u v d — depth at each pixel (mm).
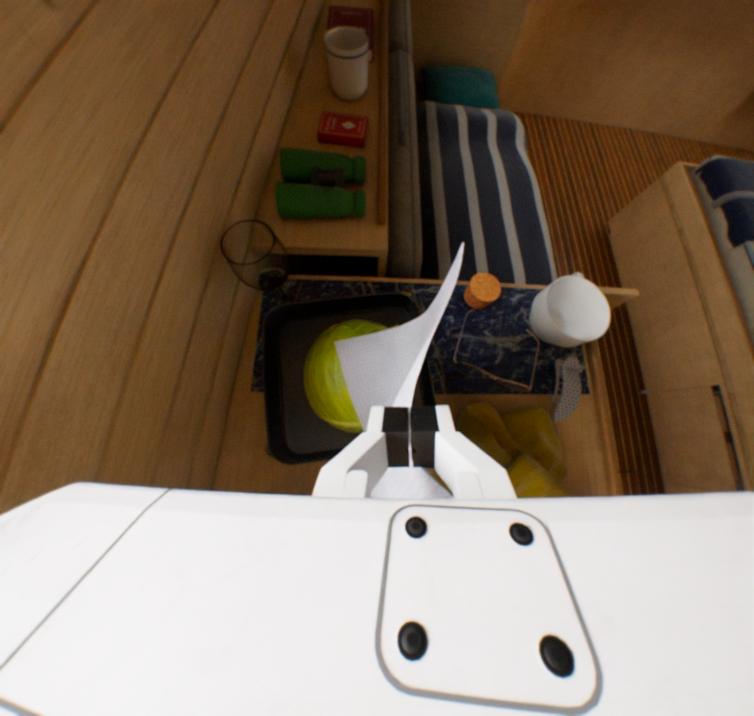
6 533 50
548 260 806
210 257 345
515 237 826
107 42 177
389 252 493
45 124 152
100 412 214
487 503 54
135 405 248
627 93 1648
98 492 61
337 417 321
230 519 53
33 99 144
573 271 1511
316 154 426
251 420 425
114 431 228
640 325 1352
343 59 454
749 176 1016
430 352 472
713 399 1025
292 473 411
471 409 412
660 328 1248
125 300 227
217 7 278
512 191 871
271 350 419
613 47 1423
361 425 323
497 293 464
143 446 262
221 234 359
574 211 1623
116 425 230
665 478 1242
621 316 1463
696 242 1086
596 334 422
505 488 65
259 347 454
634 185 1727
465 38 1044
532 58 1504
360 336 319
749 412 909
